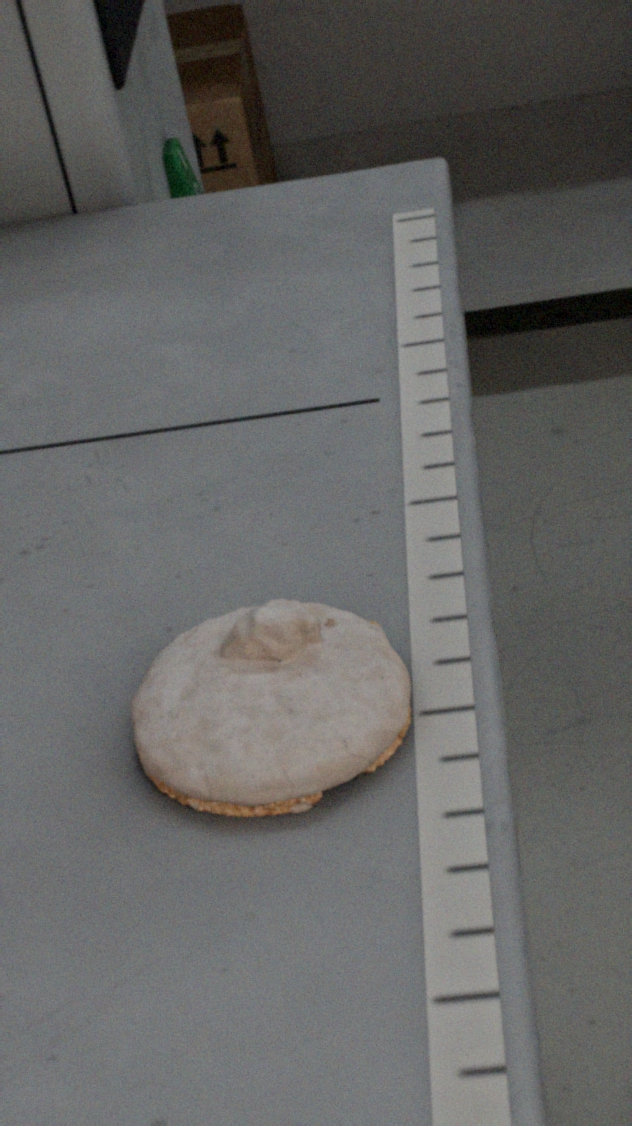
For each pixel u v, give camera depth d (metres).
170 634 0.562
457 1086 0.413
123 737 0.527
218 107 2.233
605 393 2.329
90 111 0.792
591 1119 1.490
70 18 0.770
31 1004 0.454
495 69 2.671
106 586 0.587
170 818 0.497
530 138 2.572
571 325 2.476
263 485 0.618
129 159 0.814
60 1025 0.447
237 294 0.729
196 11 2.487
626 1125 1.480
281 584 0.572
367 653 0.509
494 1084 0.412
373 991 0.439
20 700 0.549
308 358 0.680
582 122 2.583
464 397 0.642
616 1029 1.554
